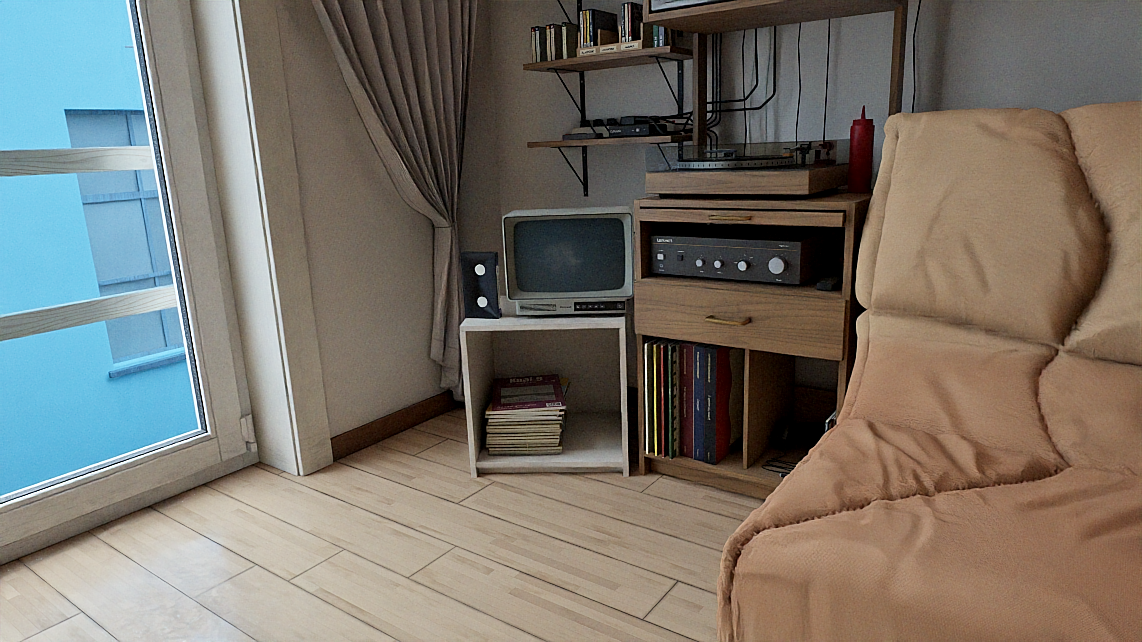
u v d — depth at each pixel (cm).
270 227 194.3
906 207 146.3
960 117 145.4
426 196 230.5
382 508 190.5
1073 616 79.0
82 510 181.4
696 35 201.6
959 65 176.7
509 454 209.2
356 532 179.0
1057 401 128.8
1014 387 133.0
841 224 155.2
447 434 238.3
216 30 187.6
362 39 205.3
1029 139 137.8
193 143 194.4
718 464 190.3
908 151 149.5
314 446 213.1
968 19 173.6
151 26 182.8
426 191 230.8
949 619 84.8
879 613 89.7
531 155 259.1
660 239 187.6
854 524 99.1
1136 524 96.9
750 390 182.8
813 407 210.0
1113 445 120.6
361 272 223.0
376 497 196.8
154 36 183.5
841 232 201.7
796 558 95.7
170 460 198.2
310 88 202.0
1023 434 126.9
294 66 197.3
